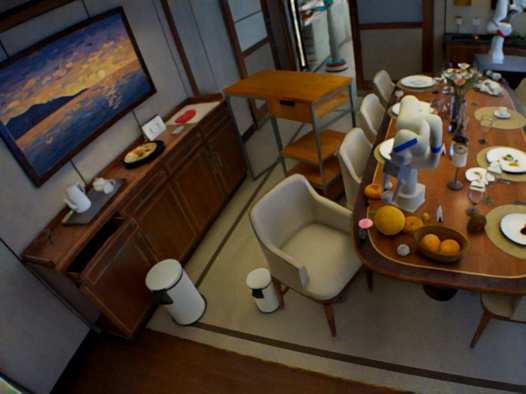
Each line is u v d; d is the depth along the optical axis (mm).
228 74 3428
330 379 1908
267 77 2653
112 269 1961
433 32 3501
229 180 3073
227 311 2351
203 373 2059
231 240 2841
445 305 2091
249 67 3717
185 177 2491
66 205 1965
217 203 2952
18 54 1394
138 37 2210
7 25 1282
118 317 2051
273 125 2569
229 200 3238
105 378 2137
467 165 1779
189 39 2741
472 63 3355
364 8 3497
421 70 3887
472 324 1970
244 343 2158
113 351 2280
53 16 1533
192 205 2628
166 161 2265
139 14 2148
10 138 1497
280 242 1944
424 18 3370
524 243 1333
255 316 2284
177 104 2809
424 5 3252
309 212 2008
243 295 2423
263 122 4262
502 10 2558
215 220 3068
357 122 3906
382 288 2261
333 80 2336
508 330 1896
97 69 1946
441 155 1877
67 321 2100
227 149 2956
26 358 1805
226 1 3017
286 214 1906
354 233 1560
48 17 1505
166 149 2277
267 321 2242
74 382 2150
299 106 2239
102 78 2005
